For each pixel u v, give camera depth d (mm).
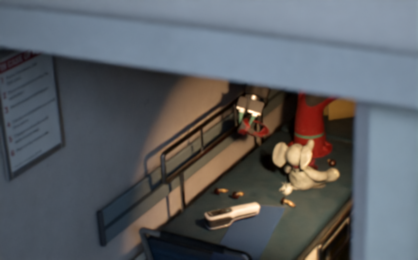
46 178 3183
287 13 1132
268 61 1157
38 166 3133
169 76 3810
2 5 1355
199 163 4113
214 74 1205
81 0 1285
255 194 3844
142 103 3660
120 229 3618
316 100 4025
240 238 3508
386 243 1383
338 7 1095
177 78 3870
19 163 3030
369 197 1368
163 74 3766
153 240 3529
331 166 4045
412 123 1288
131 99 3585
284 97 4829
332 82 1123
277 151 3879
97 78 3362
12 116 2961
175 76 3853
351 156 4139
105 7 1269
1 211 2992
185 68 1225
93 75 3336
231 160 4443
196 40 1199
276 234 3528
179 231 3585
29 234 3144
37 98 3062
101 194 3502
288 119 4978
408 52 1071
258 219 3639
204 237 3533
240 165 4110
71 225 3358
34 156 3095
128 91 3557
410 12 1051
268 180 3958
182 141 3760
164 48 1230
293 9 1126
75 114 3277
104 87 3410
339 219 3626
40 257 3219
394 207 1353
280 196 3817
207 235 3546
